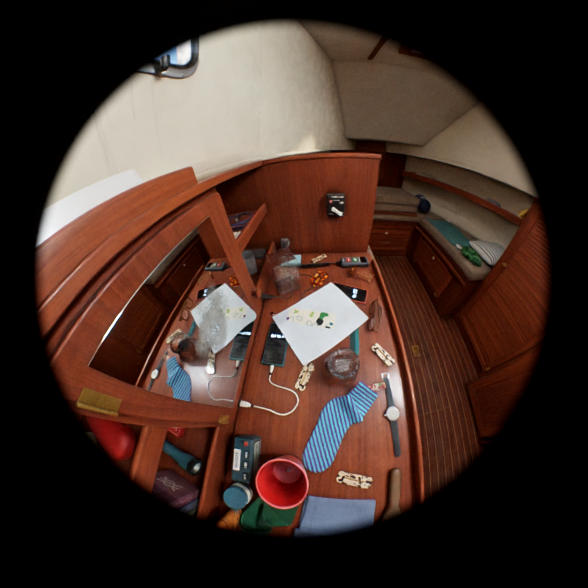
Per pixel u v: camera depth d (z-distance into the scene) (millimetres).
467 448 385
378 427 271
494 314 651
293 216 690
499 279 622
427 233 1354
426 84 457
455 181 1150
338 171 525
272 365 435
